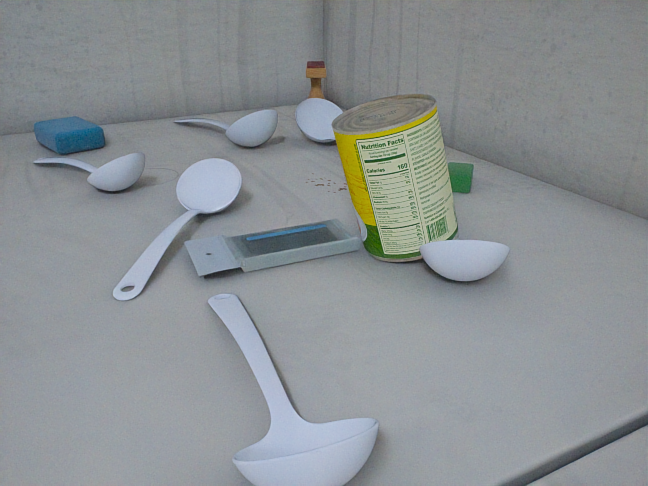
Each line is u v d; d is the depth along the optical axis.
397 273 0.410
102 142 0.715
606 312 0.360
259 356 0.292
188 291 0.388
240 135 0.688
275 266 0.421
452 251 0.366
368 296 0.380
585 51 0.525
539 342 0.331
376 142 0.378
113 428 0.269
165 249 0.421
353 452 0.208
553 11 0.547
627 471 0.244
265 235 0.444
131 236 0.472
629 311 0.361
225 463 0.249
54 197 0.558
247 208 0.528
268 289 0.390
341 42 0.910
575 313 0.359
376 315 0.359
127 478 0.242
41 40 0.776
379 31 0.811
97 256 0.438
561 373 0.305
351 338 0.336
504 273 0.409
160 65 0.858
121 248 0.451
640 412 0.278
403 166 0.384
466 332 0.341
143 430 0.268
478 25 0.638
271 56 0.932
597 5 0.505
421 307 0.367
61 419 0.275
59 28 0.781
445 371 0.307
